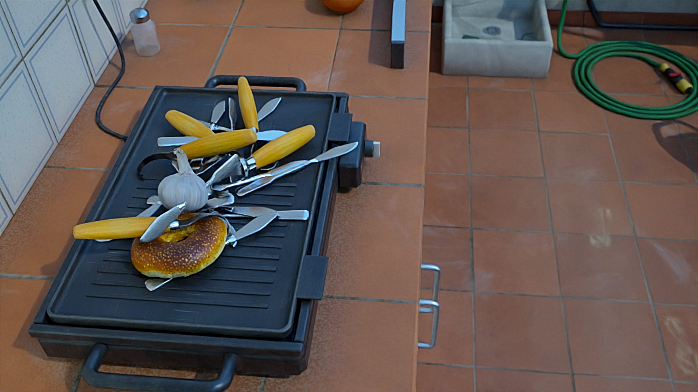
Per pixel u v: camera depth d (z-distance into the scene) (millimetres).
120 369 760
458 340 1813
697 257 1993
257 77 1053
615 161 2296
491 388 1711
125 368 761
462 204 2171
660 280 1937
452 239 2067
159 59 1200
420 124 1053
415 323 794
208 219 790
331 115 954
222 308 736
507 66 2618
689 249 2016
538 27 2714
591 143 2364
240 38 1242
